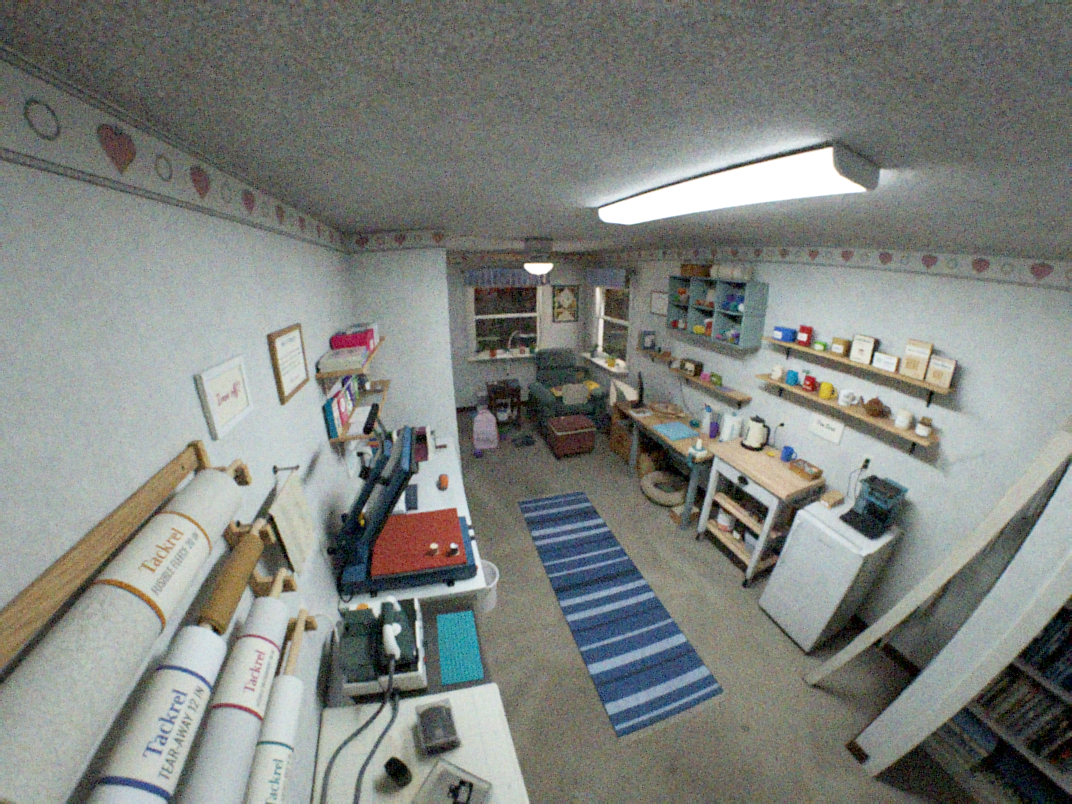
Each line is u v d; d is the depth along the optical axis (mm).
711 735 1351
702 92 476
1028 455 944
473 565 1373
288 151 645
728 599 2181
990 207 602
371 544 1182
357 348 1586
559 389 4707
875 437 1704
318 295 1456
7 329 203
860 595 1621
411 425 2581
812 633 1630
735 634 1908
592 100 550
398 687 890
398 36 336
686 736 1366
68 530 260
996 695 810
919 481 1449
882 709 1223
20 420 217
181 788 292
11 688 131
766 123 544
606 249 4206
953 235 949
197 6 204
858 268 1664
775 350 2391
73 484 277
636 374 4380
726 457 2352
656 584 2376
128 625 239
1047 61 177
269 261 932
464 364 5296
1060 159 313
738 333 2504
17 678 138
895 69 289
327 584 1158
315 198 1099
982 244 942
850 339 1802
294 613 843
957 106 309
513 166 981
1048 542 582
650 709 1522
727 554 2603
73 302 285
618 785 1181
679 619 2072
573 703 1586
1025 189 449
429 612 1223
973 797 766
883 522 1488
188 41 245
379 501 1174
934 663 862
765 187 788
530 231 2606
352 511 1253
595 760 1298
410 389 2489
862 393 1767
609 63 422
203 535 402
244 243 766
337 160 769
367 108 525
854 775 1017
